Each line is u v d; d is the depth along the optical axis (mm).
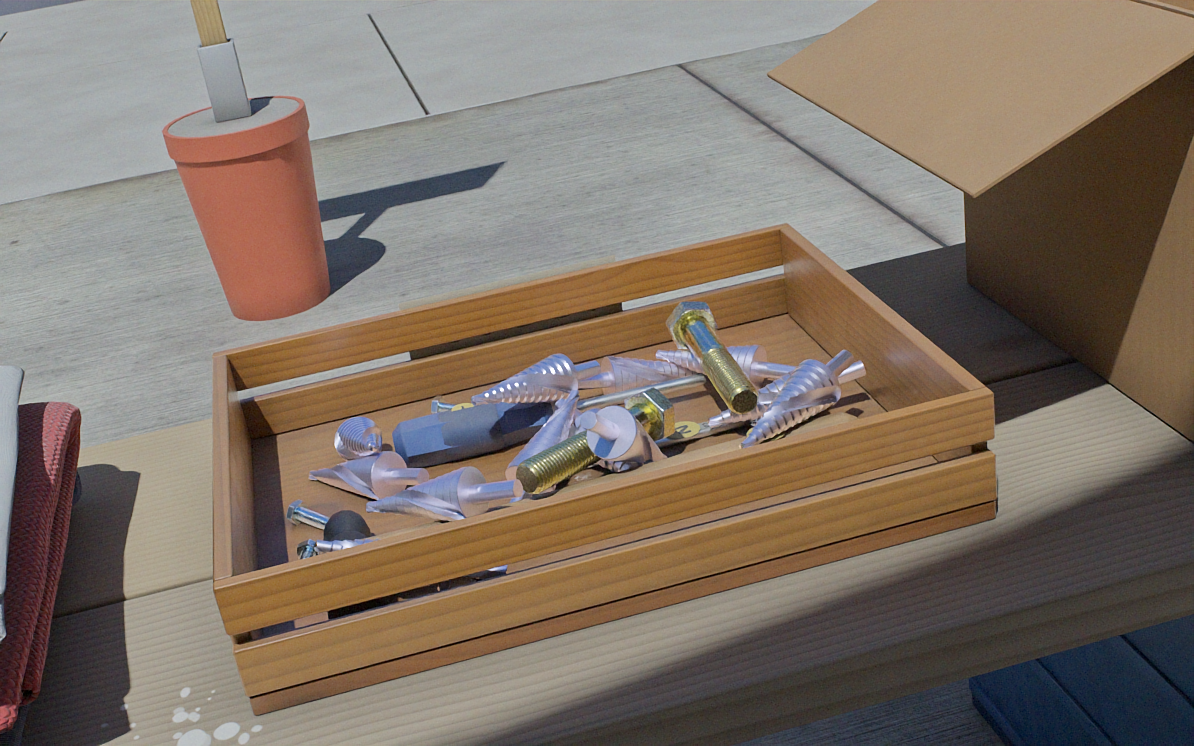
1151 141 789
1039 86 753
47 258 2895
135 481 971
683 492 725
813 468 738
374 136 3376
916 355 813
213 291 2576
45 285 2744
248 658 703
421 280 2473
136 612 822
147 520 919
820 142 2841
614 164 2908
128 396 2207
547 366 894
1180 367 813
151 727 723
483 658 734
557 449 797
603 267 987
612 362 942
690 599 753
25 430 866
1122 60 729
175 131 2318
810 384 812
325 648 711
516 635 736
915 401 830
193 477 964
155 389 2216
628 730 680
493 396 870
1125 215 832
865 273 1109
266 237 2338
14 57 5042
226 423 848
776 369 917
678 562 741
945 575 740
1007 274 996
